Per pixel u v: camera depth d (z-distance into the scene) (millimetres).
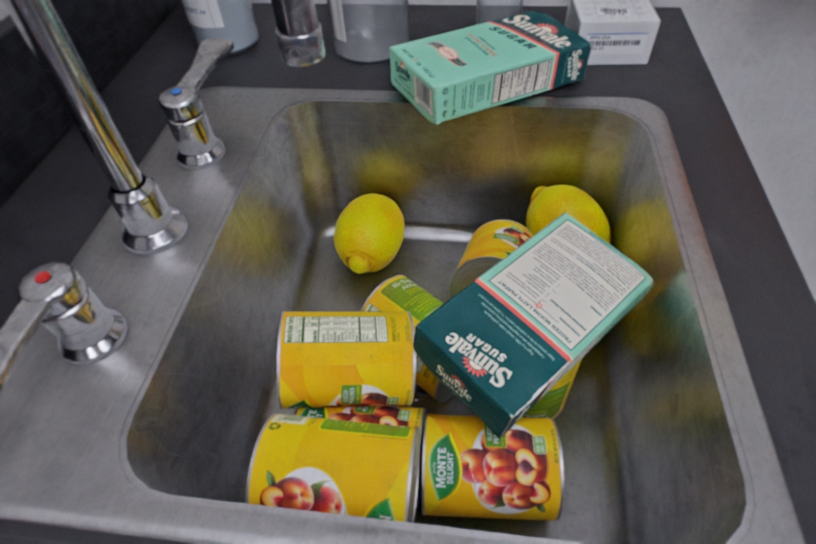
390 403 421
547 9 657
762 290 370
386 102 538
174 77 590
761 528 272
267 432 353
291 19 273
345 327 410
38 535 287
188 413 386
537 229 550
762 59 693
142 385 341
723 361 334
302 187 594
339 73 580
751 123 762
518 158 564
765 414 313
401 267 617
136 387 340
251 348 484
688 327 369
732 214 418
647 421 419
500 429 360
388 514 326
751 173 448
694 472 340
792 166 807
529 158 563
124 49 606
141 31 635
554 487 388
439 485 394
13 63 463
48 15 297
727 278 378
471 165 578
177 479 366
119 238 427
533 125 536
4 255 424
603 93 534
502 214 619
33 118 488
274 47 624
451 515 410
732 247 397
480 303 391
